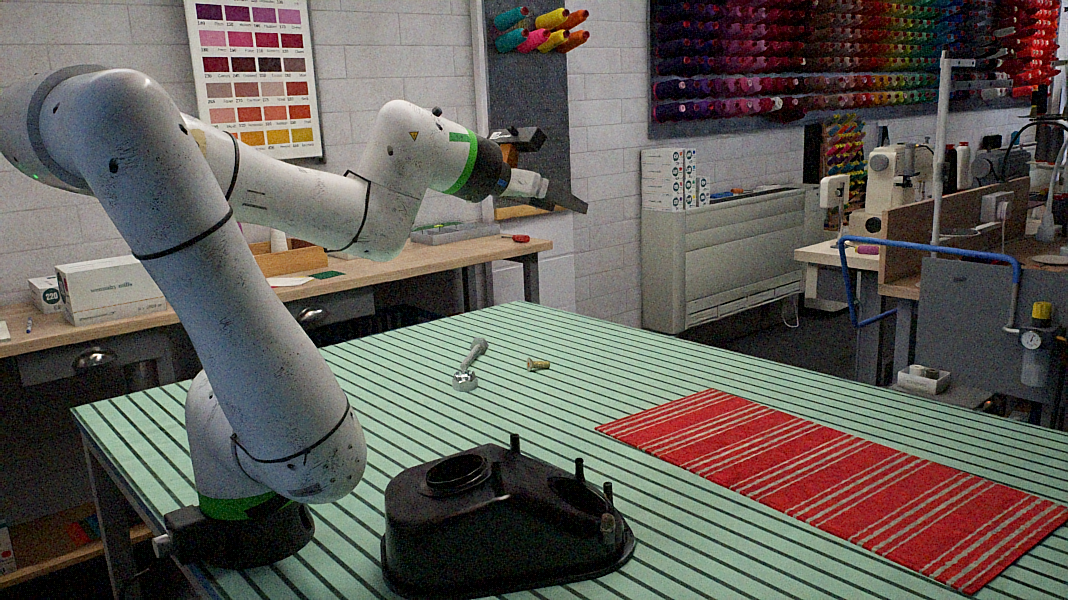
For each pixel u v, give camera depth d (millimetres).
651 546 1044
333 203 1069
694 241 3766
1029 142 6733
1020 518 1055
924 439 1319
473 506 952
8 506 2277
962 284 1800
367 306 2390
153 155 715
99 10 2227
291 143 2591
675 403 1518
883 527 1053
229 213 788
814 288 2875
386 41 2807
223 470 1010
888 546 1008
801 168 4600
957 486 1150
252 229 2609
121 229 748
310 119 2638
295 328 859
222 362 814
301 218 1049
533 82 3170
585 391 1616
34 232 2213
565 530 973
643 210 3766
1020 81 6078
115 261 2002
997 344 1765
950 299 1827
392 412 1553
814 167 4682
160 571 2407
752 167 4295
